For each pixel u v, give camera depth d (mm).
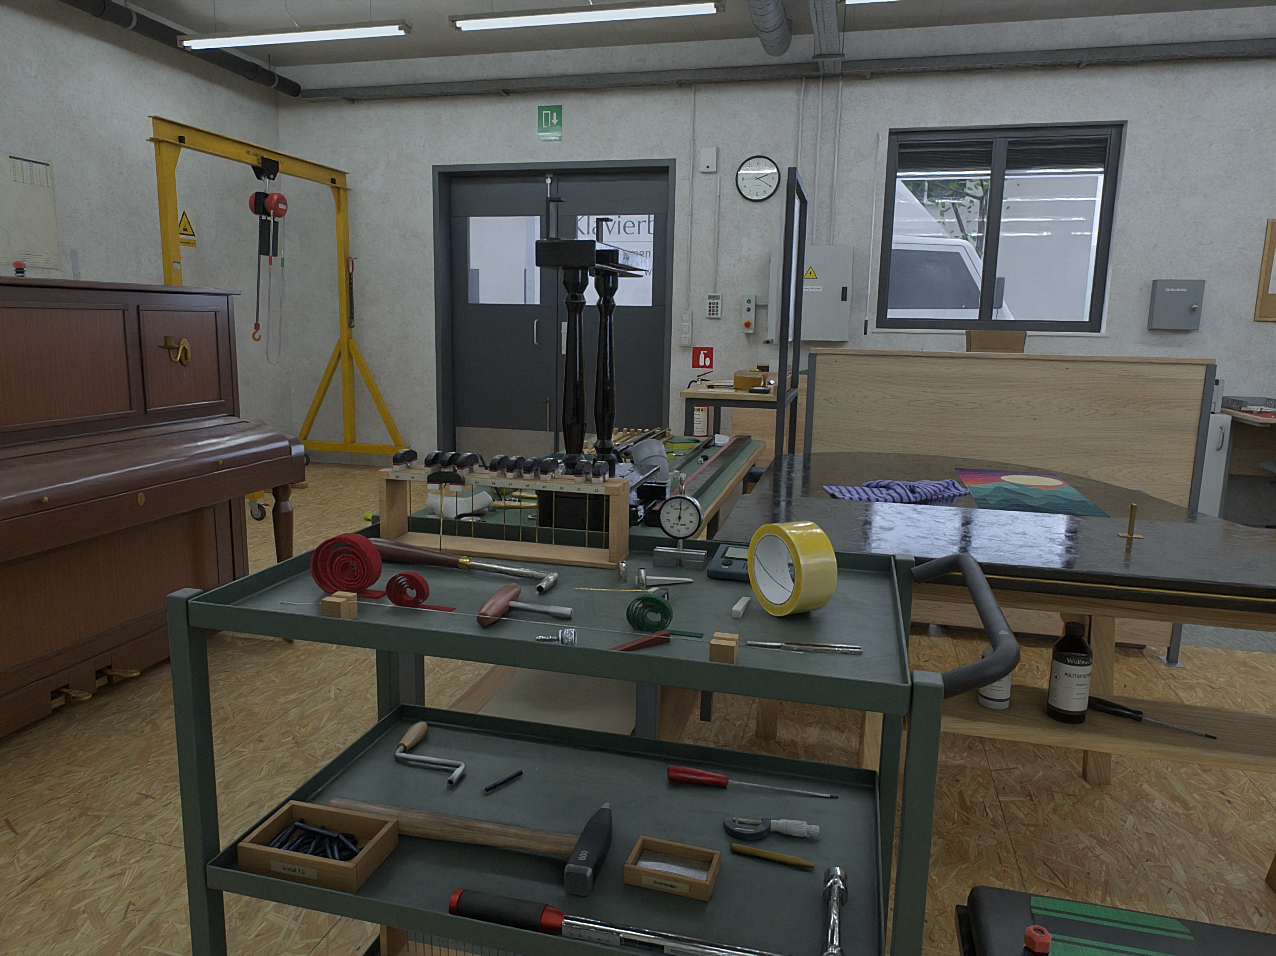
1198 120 5177
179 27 5696
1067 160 5599
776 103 5761
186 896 1788
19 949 1631
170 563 2861
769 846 1073
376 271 6688
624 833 1094
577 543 1271
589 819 1123
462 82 6146
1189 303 5261
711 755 1270
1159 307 5305
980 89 5444
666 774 1239
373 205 6607
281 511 3078
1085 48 5154
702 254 6041
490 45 6004
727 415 6175
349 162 6601
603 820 1065
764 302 5986
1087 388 3074
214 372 2998
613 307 1836
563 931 895
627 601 1028
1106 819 2135
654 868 1011
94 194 5148
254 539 4623
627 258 1656
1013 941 1002
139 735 2463
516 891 979
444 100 6335
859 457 2773
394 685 1373
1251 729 1664
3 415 2264
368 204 6616
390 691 1363
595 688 2038
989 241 5673
